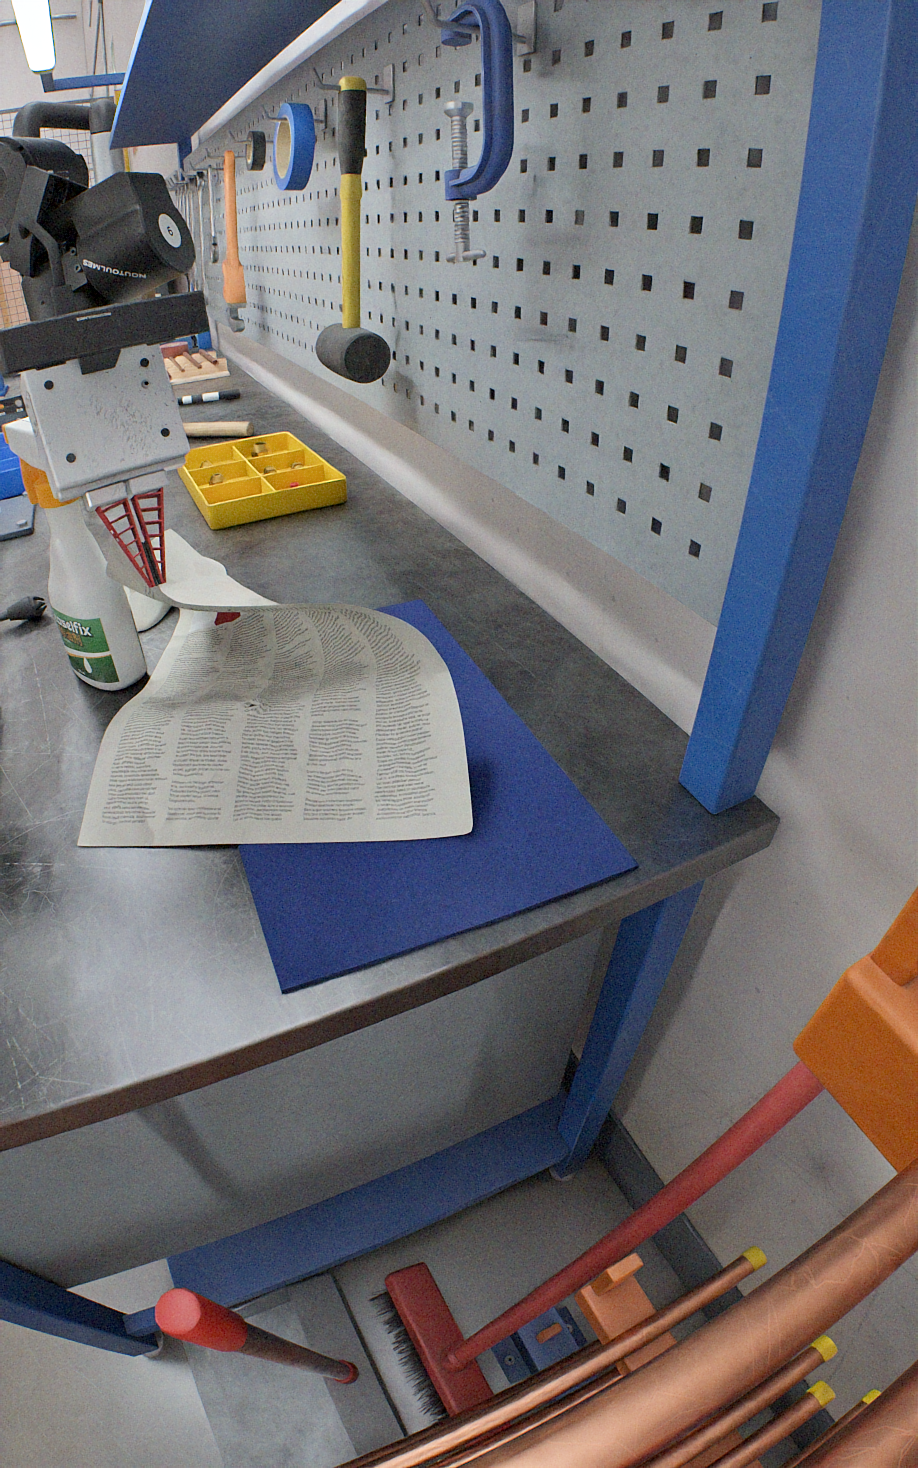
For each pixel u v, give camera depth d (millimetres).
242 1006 355
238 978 369
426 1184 840
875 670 393
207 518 836
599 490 499
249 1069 352
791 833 495
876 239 254
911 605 358
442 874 427
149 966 371
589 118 370
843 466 329
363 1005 363
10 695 567
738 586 392
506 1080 713
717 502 400
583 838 452
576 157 395
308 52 823
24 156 317
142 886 415
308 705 509
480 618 671
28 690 573
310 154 703
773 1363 80
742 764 450
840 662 416
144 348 417
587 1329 810
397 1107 633
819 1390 352
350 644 558
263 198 1032
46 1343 733
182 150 1609
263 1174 603
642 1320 413
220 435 1158
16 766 496
